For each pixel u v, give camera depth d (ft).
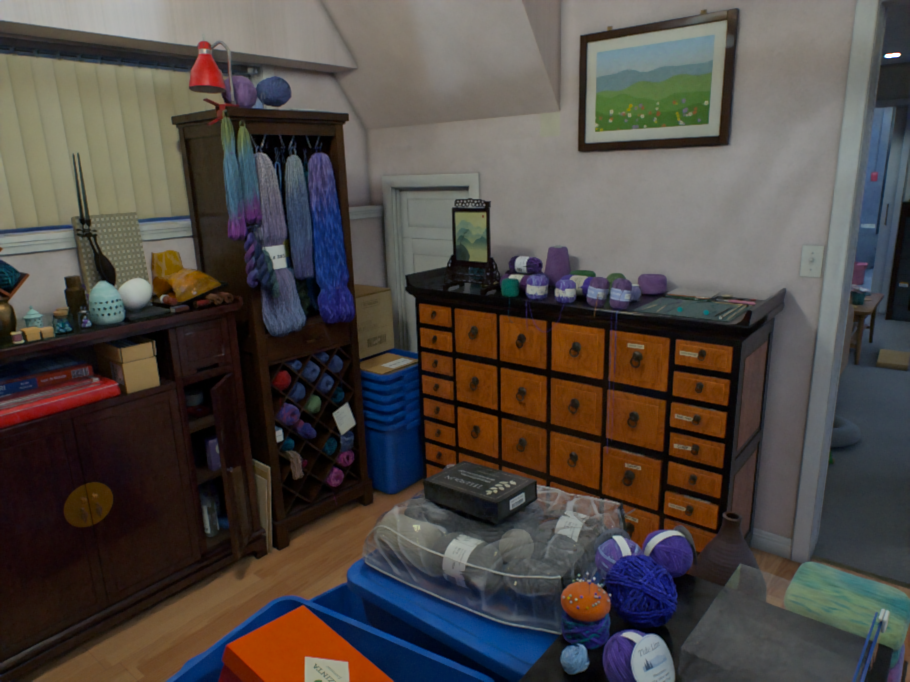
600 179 8.974
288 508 9.050
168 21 8.011
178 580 7.922
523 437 8.976
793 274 7.688
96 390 6.900
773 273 7.826
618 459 8.000
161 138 8.946
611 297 7.625
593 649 3.398
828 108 7.100
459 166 10.466
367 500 10.111
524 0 8.108
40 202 7.905
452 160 10.529
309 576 8.387
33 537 6.573
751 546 8.715
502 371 8.957
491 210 10.257
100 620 7.226
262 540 8.799
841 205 7.182
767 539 8.562
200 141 8.190
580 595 3.383
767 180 7.643
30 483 6.481
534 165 9.586
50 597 6.785
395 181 11.367
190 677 4.154
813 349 7.730
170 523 7.745
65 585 6.888
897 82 19.966
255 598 7.982
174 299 7.910
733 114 7.720
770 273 7.847
